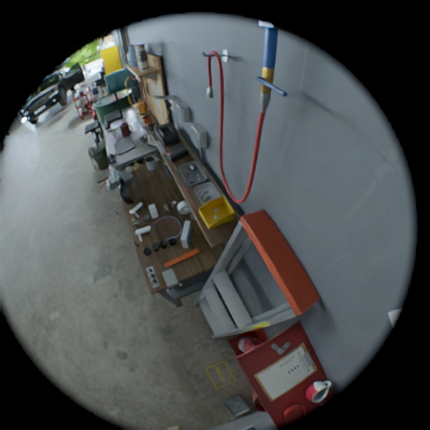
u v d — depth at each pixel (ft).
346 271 1.174
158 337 5.029
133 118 5.877
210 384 4.232
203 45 1.471
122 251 6.450
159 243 3.639
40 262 6.266
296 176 1.410
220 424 3.392
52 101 14.079
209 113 2.330
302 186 1.391
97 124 7.598
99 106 6.127
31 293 5.534
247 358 1.981
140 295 5.688
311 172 1.225
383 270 0.789
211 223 2.759
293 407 1.410
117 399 3.806
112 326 5.161
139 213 3.996
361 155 0.739
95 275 6.022
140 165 7.662
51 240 6.789
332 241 1.261
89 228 6.982
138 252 3.563
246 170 2.165
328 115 0.824
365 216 0.872
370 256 0.898
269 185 1.853
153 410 3.697
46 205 7.849
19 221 7.517
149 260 3.479
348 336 1.218
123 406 3.676
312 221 1.431
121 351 4.753
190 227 3.577
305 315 1.995
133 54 3.041
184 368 4.528
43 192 8.388
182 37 1.686
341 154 0.886
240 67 1.267
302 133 1.122
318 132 0.979
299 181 1.401
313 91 0.813
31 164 10.331
